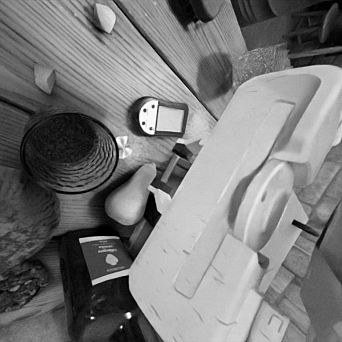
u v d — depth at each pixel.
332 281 0.053
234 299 0.080
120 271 0.229
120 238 0.307
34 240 0.189
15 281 0.242
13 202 0.164
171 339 0.087
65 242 0.251
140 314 0.203
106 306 0.181
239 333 0.083
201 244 0.103
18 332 0.274
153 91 0.273
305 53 1.572
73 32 0.190
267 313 0.079
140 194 0.274
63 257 0.234
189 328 0.084
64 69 0.196
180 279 0.101
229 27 0.319
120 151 0.274
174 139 0.340
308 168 0.099
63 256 0.235
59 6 0.176
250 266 0.082
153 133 0.280
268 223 0.095
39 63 0.178
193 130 0.364
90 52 0.205
